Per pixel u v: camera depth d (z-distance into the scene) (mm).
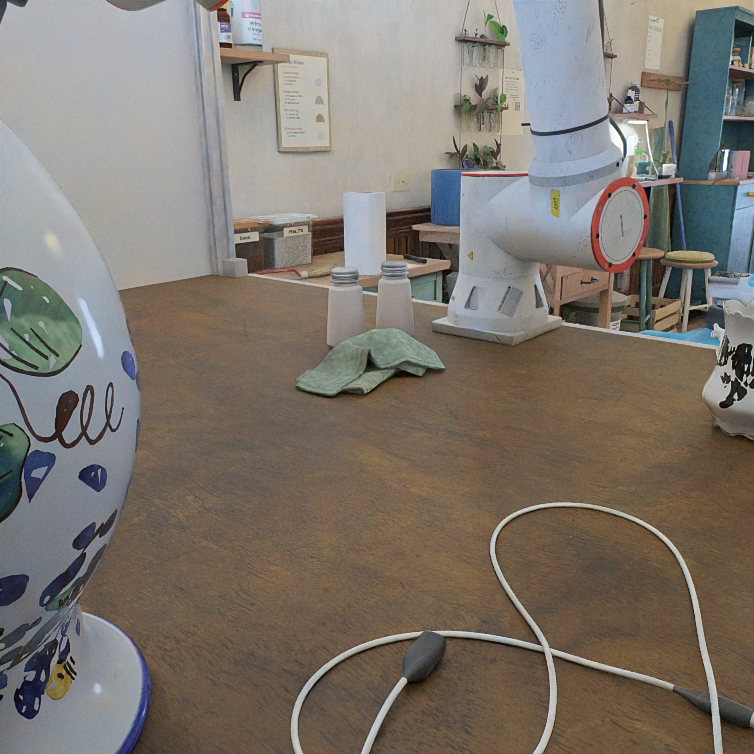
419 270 2257
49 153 1295
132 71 1381
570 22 787
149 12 1384
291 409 779
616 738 344
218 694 376
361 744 343
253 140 2284
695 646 405
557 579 469
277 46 2283
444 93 2944
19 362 240
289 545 514
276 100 2311
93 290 281
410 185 2896
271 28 2253
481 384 849
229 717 361
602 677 383
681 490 585
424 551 504
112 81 1355
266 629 426
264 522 546
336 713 362
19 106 1242
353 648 403
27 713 307
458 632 415
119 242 1428
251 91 2243
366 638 416
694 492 582
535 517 547
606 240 883
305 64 2368
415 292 2314
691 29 4693
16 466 241
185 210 1526
